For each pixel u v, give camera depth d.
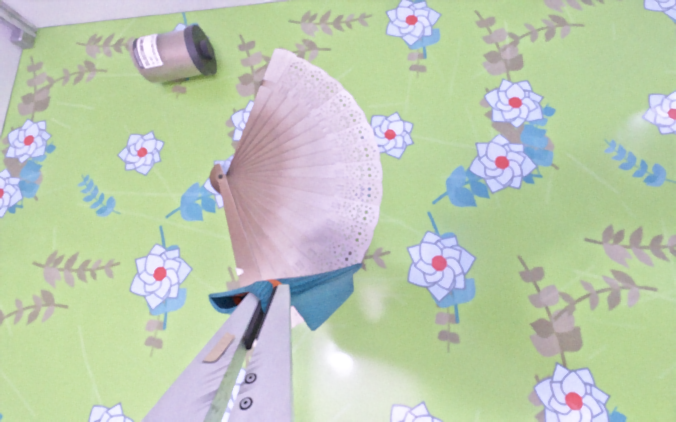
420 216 0.326
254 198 0.335
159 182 0.364
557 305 0.294
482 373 0.287
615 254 0.300
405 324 0.303
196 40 0.346
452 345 0.295
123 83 0.403
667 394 0.270
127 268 0.343
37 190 0.377
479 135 0.342
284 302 0.116
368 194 0.337
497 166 0.332
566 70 0.351
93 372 0.319
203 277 0.332
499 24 0.373
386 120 0.356
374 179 0.339
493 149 0.336
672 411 0.267
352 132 0.354
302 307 0.237
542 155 0.330
